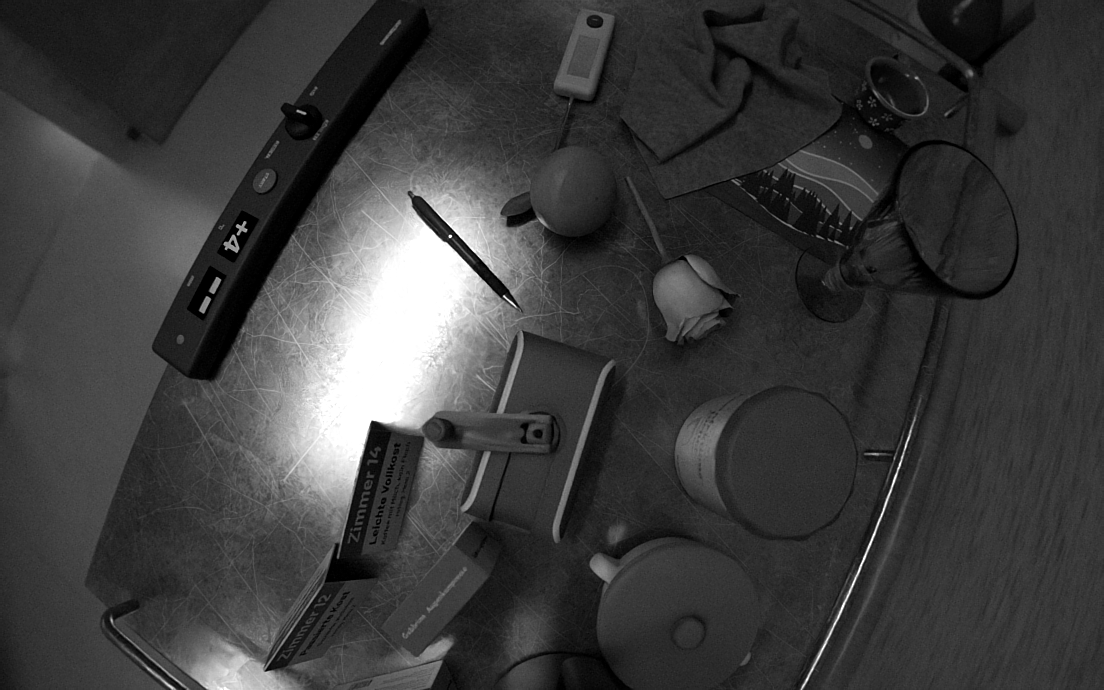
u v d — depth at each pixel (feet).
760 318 1.237
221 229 1.160
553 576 1.115
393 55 1.299
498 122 1.321
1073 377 1.065
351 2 5.122
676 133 1.273
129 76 3.885
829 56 1.408
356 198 1.273
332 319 1.213
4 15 2.426
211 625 1.056
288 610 1.076
